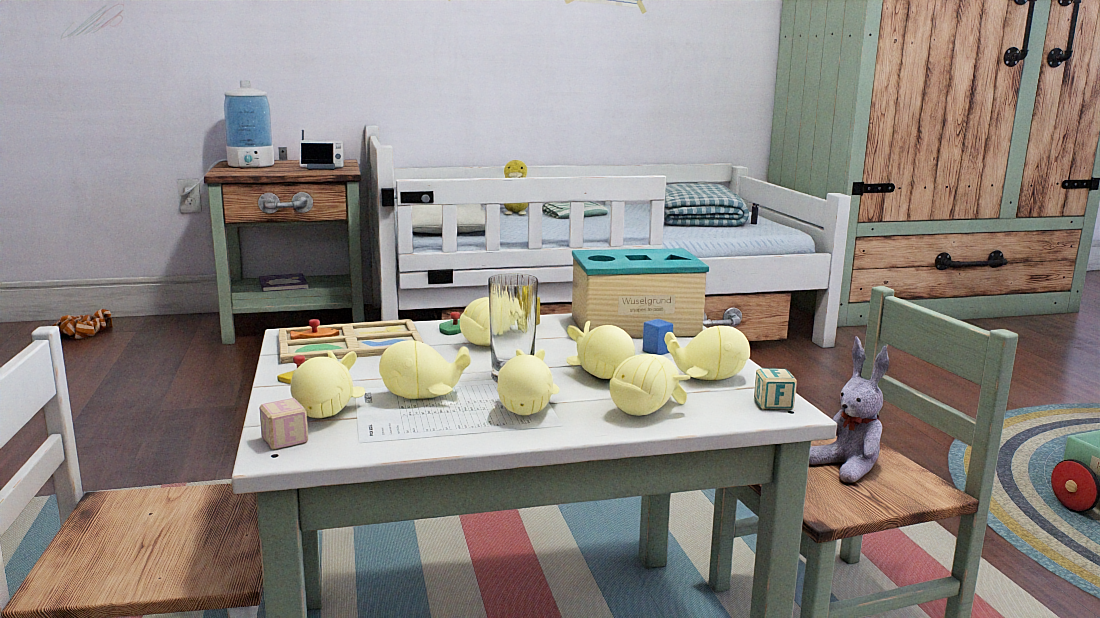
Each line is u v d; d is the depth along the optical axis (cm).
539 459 98.8
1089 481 180.4
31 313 302.0
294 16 297.4
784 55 334.1
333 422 104.6
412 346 109.4
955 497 133.3
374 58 307.1
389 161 239.4
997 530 177.2
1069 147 314.2
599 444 100.2
